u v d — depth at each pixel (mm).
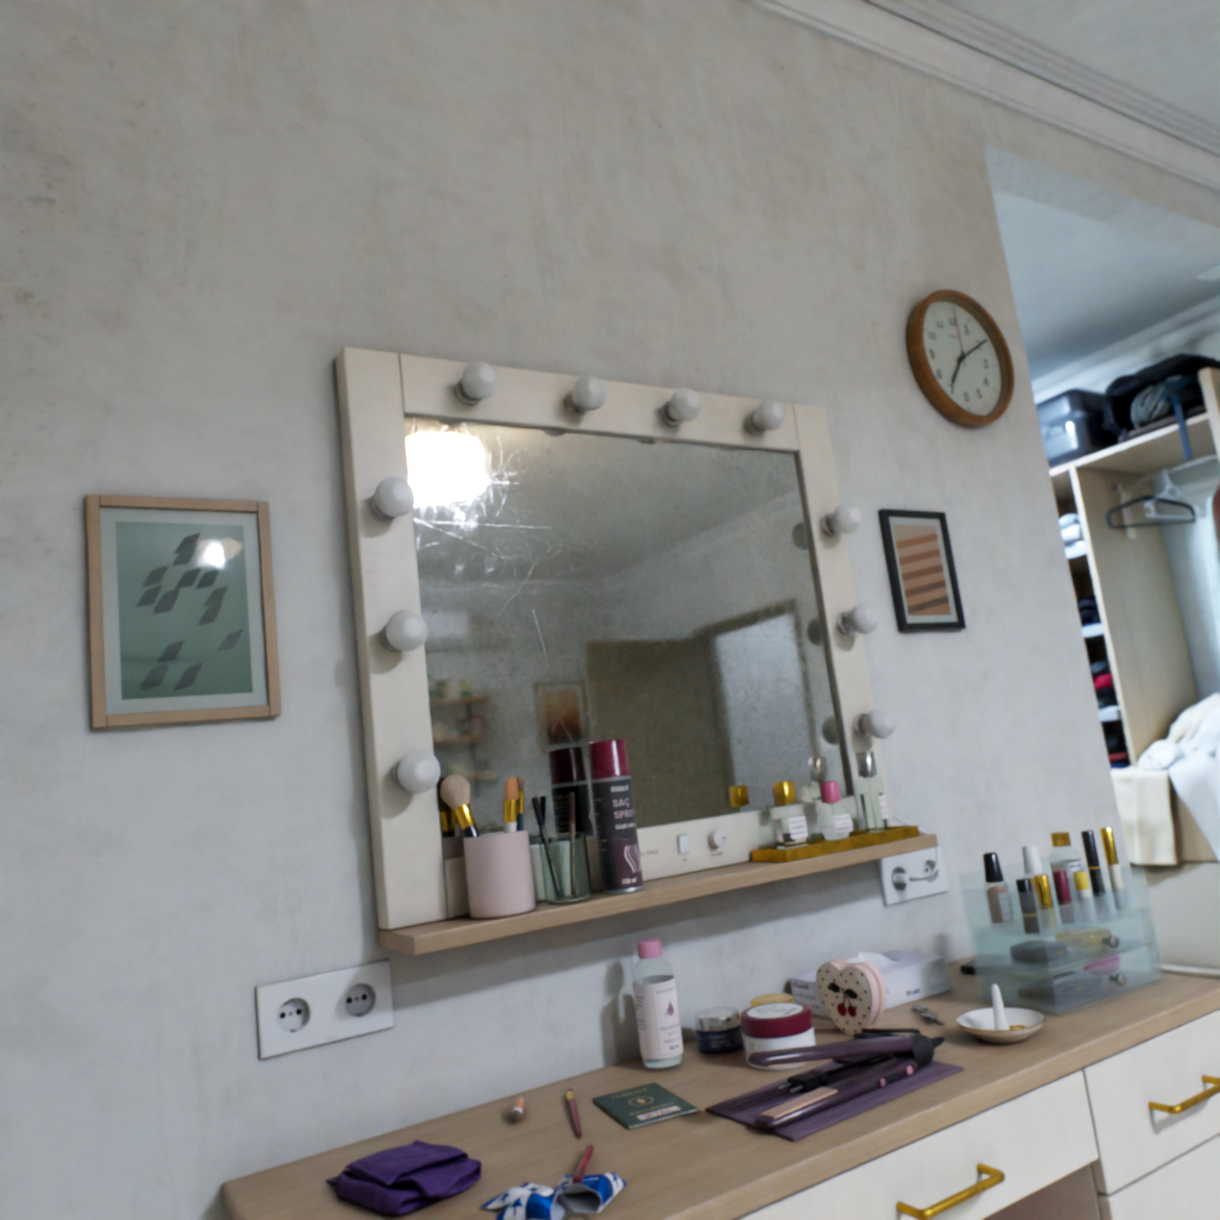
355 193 1452
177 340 1272
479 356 1504
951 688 1900
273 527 1286
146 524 1199
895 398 1995
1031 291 3706
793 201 1959
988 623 1998
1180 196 2847
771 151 1956
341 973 1207
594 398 1466
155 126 1317
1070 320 4018
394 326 1439
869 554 1859
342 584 1318
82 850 1100
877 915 1683
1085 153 2611
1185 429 3632
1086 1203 1203
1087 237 3344
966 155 2314
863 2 2128
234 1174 1110
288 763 1234
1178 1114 1278
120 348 1234
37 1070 1037
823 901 1628
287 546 1290
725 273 1817
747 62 1975
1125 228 2863
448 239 1519
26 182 1217
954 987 1560
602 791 1333
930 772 1822
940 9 2202
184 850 1153
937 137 2268
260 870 1191
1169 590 4201
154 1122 1081
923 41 2256
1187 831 3174
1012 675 2003
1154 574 4167
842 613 1713
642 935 1441
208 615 1214
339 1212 977
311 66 1458
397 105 1522
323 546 1315
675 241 1768
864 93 2157
